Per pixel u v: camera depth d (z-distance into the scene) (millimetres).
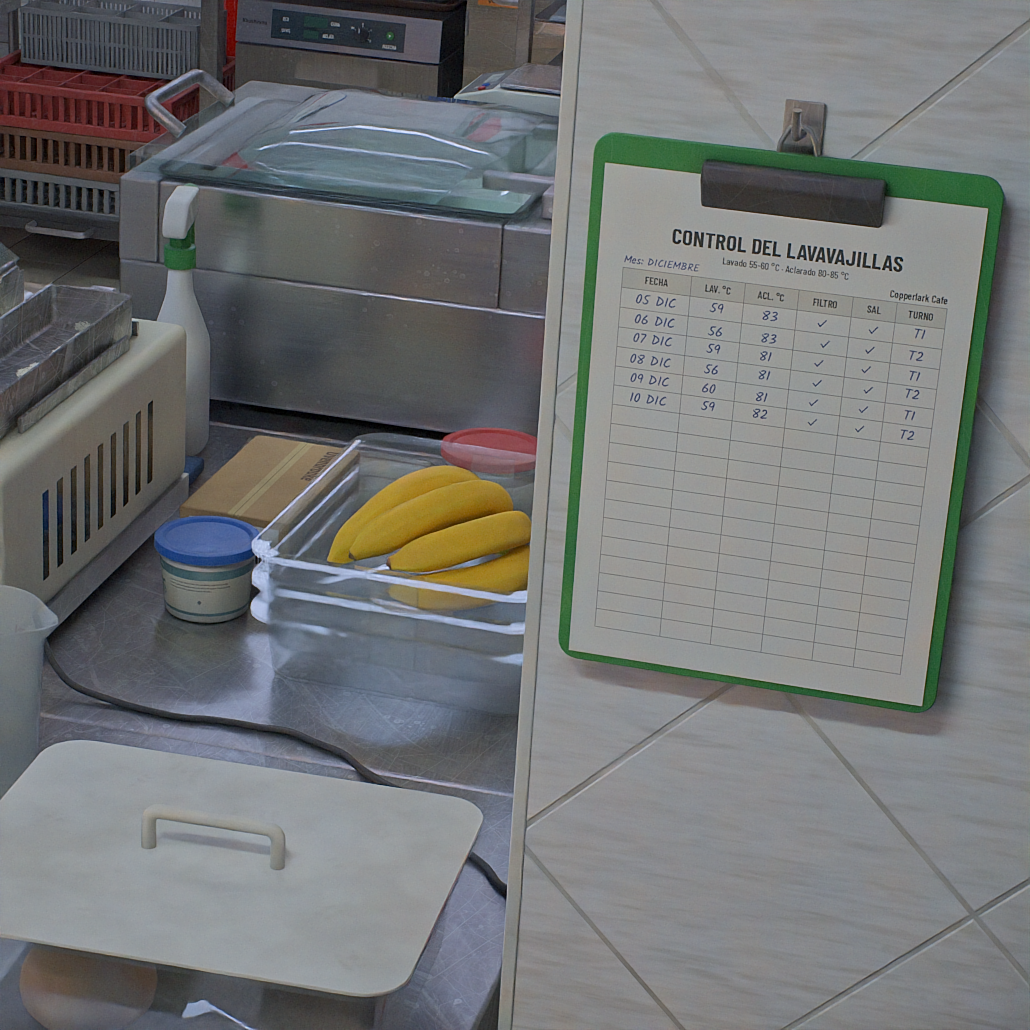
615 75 1440
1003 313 1435
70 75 6018
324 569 2460
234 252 2760
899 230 1415
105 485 2335
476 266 2699
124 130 5819
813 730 1554
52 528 2227
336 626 2344
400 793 1846
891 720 1539
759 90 1424
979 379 1452
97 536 2335
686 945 1627
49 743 2104
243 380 2811
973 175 1397
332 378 2784
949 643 1513
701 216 1439
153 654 2268
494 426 2758
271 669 2254
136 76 6081
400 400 2774
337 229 2722
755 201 1423
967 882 1565
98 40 6019
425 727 2170
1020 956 1574
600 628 1544
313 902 1702
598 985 1653
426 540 2232
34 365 2325
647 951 1636
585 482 1513
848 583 1496
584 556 1530
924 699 1512
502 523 2260
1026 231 1416
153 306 2805
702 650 1533
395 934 1672
